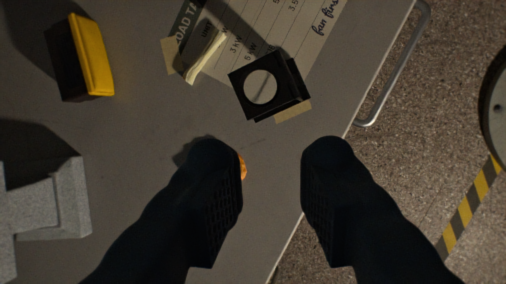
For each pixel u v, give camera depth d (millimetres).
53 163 361
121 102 361
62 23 337
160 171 357
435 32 1076
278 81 268
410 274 77
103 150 369
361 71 309
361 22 307
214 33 329
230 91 336
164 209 104
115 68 361
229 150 127
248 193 338
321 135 320
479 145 1068
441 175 1096
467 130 1073
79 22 333
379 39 305
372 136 1134
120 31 357
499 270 1077
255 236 339
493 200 1069
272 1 322
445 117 1084
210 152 122
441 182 1097
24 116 388
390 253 82
